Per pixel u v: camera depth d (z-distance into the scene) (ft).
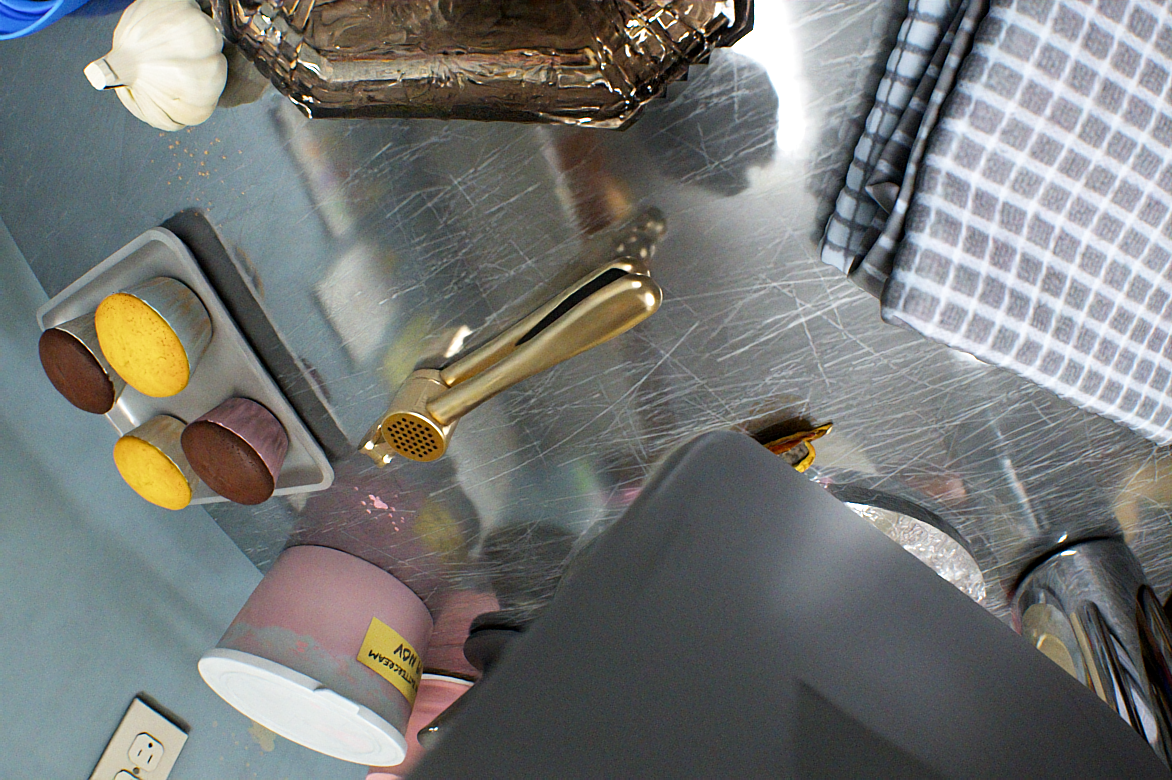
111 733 1.216
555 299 0.816
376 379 1.006
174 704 1.439
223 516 1.406
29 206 0.904
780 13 0.570
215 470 1.010
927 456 0.897
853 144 0.641
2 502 1.091
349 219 0.825
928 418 0.853
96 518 1.349
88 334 0.956
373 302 0.908
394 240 0.835
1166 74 0.339
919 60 0.506
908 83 0.526
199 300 0.951
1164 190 0.391
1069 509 0.908
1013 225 0.468
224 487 1.044
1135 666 0.696
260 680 1.106
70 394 0.989
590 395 0.944
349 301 0.915
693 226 0.747
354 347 0.971
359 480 1.186
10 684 0.992
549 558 1.227
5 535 1.082
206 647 1.608
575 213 0.765
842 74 0.595
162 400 1.161
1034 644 0.916
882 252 0.535
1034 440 0.836
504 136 0.717
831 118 0.629
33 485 1.183
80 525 1.297
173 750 1.368
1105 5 0.332
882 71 0.582
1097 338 0.485
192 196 0.840
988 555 1.014
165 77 0.597
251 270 0.910
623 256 0.744
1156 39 0.327
